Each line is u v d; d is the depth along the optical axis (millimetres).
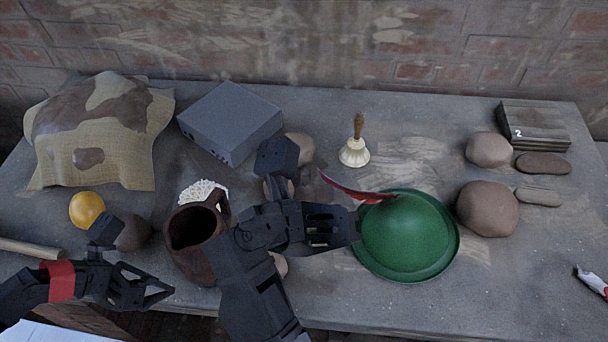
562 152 978
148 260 830
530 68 1054
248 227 364
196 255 664
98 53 1186
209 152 1015
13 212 916
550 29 956
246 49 1114
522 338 710
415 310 748
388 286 780
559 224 854
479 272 791
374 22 999
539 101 1101
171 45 1128
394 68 1110
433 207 809
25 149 1042
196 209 724
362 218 875
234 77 1203
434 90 1153
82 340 849
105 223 569
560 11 917
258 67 1161
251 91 1161
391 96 1130
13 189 959
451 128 1045
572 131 1026
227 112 1007
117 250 847
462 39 1010
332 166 975
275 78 1192
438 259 801
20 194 948
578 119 1053
